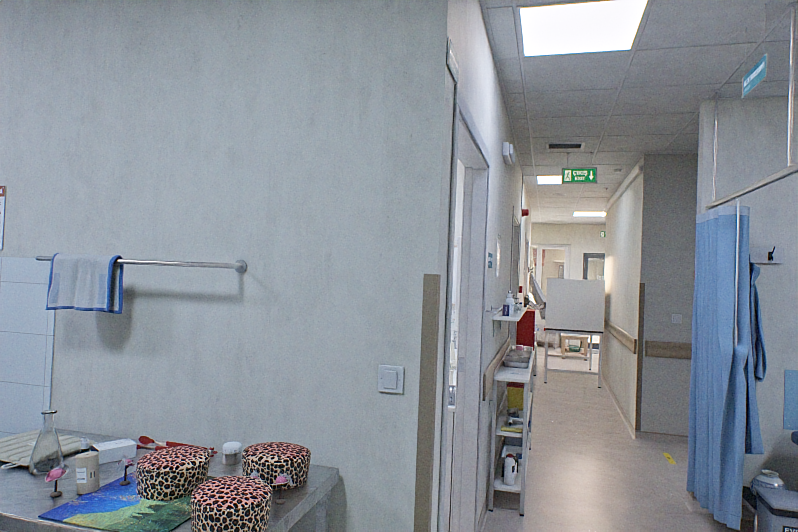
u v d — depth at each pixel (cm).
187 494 150.1
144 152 203.3
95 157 209.0
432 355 172.2
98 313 206.4
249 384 188.9
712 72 317.4
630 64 310.7
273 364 186.8
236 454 176.5
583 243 1190.0
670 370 511.2
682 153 514.2
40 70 217.4
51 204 213.9
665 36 273.6
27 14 220.0
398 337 175.5
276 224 188.1
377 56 180.4
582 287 765.0
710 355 317.6
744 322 298.3
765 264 351.2
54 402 210.5
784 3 237.6
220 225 193.9
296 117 187.4
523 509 339.4
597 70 321.2
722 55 293.5
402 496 173.6
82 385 207.3
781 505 285.0
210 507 126.3
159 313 199.4
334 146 183.4
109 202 206.7
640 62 307.0
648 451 480.8
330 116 184.1
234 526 126.1
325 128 184.4
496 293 373.9
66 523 132.6
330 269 182.4
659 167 519.1
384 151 178.7
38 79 217.5
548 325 775.1
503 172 395.6
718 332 301.8
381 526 175.1
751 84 251.2
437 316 174.1
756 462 349.1
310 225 184.8
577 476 412.4
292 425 184.3
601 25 264.1
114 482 157.4
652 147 497.6
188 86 199.1
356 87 182.0
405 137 177.0
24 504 142.0
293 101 187.9
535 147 515.2
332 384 181.0
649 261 518.8
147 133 203.2
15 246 217.9
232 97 194.2
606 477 412.7
